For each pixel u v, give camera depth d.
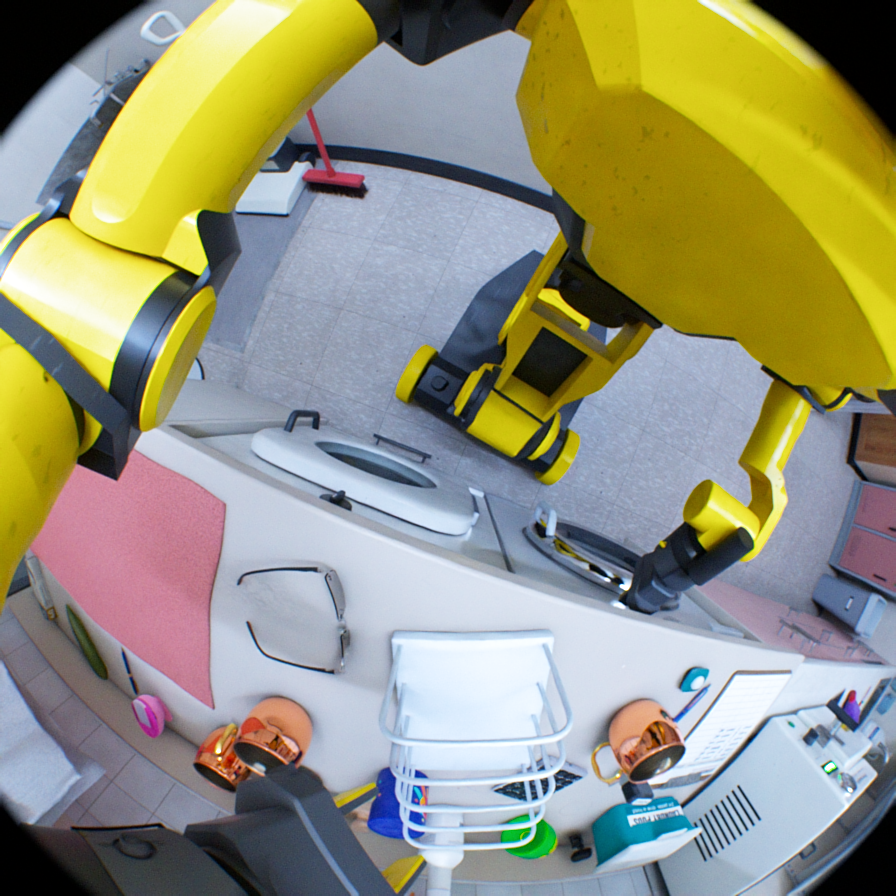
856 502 1.131
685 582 0.408
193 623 0.370
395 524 0.559
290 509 0.346
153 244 0.091
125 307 0.087
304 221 1.130
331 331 1.196
